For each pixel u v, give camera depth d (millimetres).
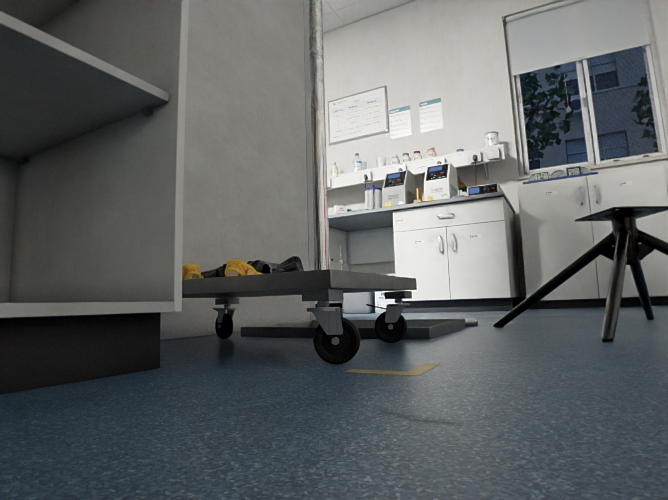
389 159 4072
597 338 897
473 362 641
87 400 444
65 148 847
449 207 3034
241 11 1735
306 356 784
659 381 440
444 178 3150
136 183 722
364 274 759
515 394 419
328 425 338
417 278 3099
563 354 682
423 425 329
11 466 254
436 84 3912
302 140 2080
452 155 3515
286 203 1913
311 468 249
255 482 231
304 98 2131
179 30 707
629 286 2683
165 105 705
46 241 849
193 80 1468
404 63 4087
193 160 1440
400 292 971
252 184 1711
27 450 284
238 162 1646
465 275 2937
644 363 557
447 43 3895
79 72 597
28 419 366
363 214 3354
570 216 2888
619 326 1181
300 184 2030
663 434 276
